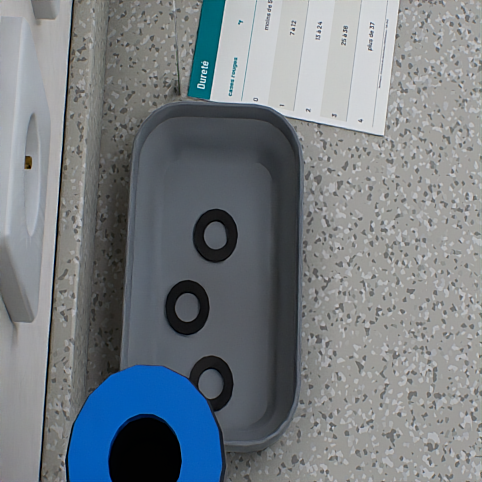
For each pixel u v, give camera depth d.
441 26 0.853
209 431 0.522
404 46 0.849
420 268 0.807
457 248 0.811
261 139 0.814
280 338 0.780
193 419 0.524
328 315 0.799
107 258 0.809
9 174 0.561
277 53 0.847
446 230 0.814
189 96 0.838
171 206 0.814
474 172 0.825
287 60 0.845
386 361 0.791
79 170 0.760
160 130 0.812
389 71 0.843
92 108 0.786
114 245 0.812
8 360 0.619
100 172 0.825
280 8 0.856
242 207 0.814
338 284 0.804
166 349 0.789
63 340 0.731
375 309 0.800
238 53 0.847
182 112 0.810
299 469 0.773
